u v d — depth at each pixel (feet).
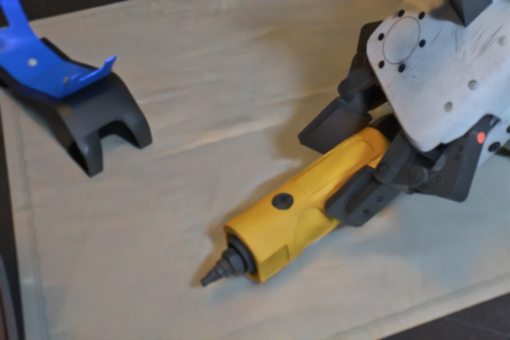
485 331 1.592
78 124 1.907
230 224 1.639
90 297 1.675
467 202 1.842
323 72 2.218
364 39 1.834
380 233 1.778
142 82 2.206
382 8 2.452
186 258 1.741
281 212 1.648
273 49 2.306
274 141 2.011
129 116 1.960
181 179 1.920
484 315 1.619
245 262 1.677
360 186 1.634
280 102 2.125
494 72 1.482
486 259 1.719
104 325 1.623
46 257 1.757
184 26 2.405
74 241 1.788
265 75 2.215
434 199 1.851
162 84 2.197
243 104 2.123
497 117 1.553
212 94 2.158
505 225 1.789
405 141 1.588
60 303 1.667
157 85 2.194
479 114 1.508
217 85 2.187
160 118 2.090
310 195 1.680
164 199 1.873
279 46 2.316
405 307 1.633
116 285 1.694
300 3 2.484
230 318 1.624
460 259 1.720
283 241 1.628
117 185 1.912
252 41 2.338
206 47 2.321
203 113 2.100
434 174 1.541
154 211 1.846
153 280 1.701
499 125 1.541
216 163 1.958
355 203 1.639
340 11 2.445
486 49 1.504
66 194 1.896
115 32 2.390
